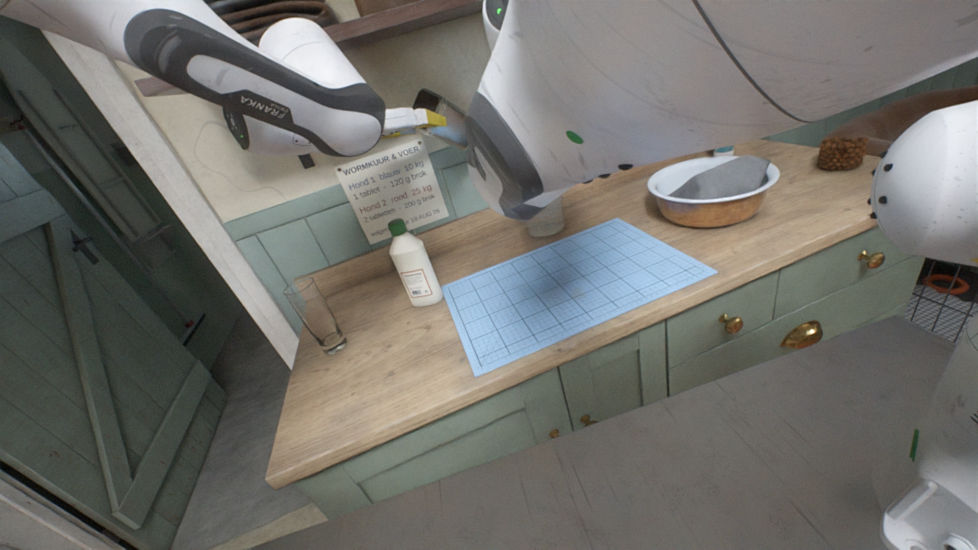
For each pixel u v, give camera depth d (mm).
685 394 539
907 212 239
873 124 1056
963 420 297
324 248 922
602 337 608
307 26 459
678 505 426
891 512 361
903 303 877
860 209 700
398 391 610
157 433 1565
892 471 372
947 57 52
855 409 464
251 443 1791
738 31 52
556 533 434
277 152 520
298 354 772
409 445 606
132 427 1477
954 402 302
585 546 416
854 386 487
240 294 910
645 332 656
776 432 465
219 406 2021
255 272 897
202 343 2458
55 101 1976
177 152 763
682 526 409
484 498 488
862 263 758
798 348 782
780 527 387
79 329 1403
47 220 1453
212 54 316
